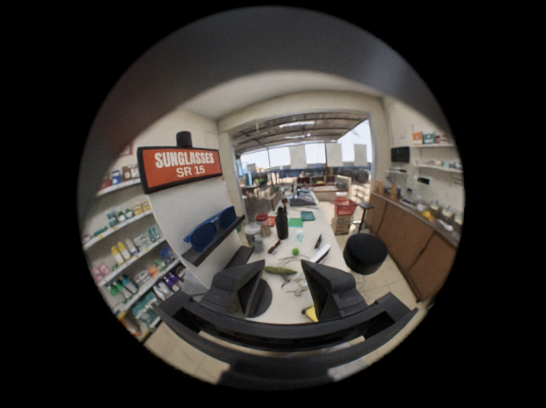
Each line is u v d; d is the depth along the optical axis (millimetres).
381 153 1129
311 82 905
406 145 593
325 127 2660
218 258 193
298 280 353
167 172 98
